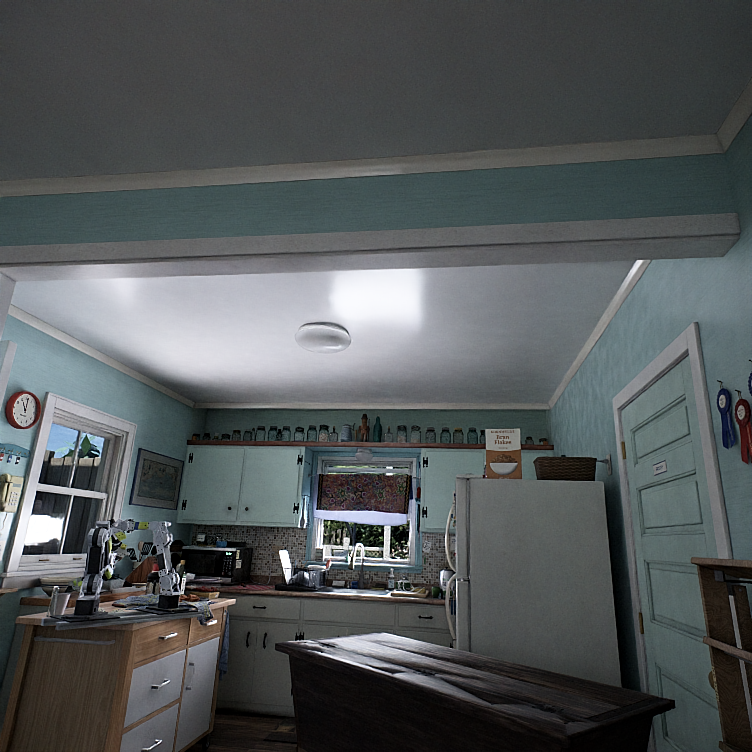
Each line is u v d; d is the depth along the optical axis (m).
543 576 2.762
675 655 2.133
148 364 4.249
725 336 1.707
